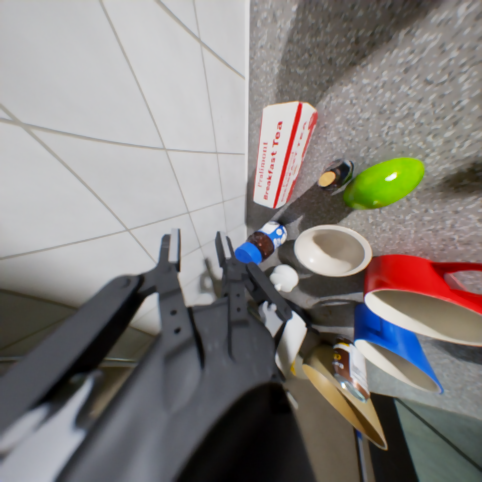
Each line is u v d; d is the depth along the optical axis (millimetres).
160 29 147
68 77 122
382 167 143
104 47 129
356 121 175
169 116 168
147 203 184
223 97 210
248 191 349
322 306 388
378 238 217
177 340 54
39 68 115
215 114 209
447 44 138
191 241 275
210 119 206
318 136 202
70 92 123
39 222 135
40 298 158
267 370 65
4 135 115
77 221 148
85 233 155
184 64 165
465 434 1295
